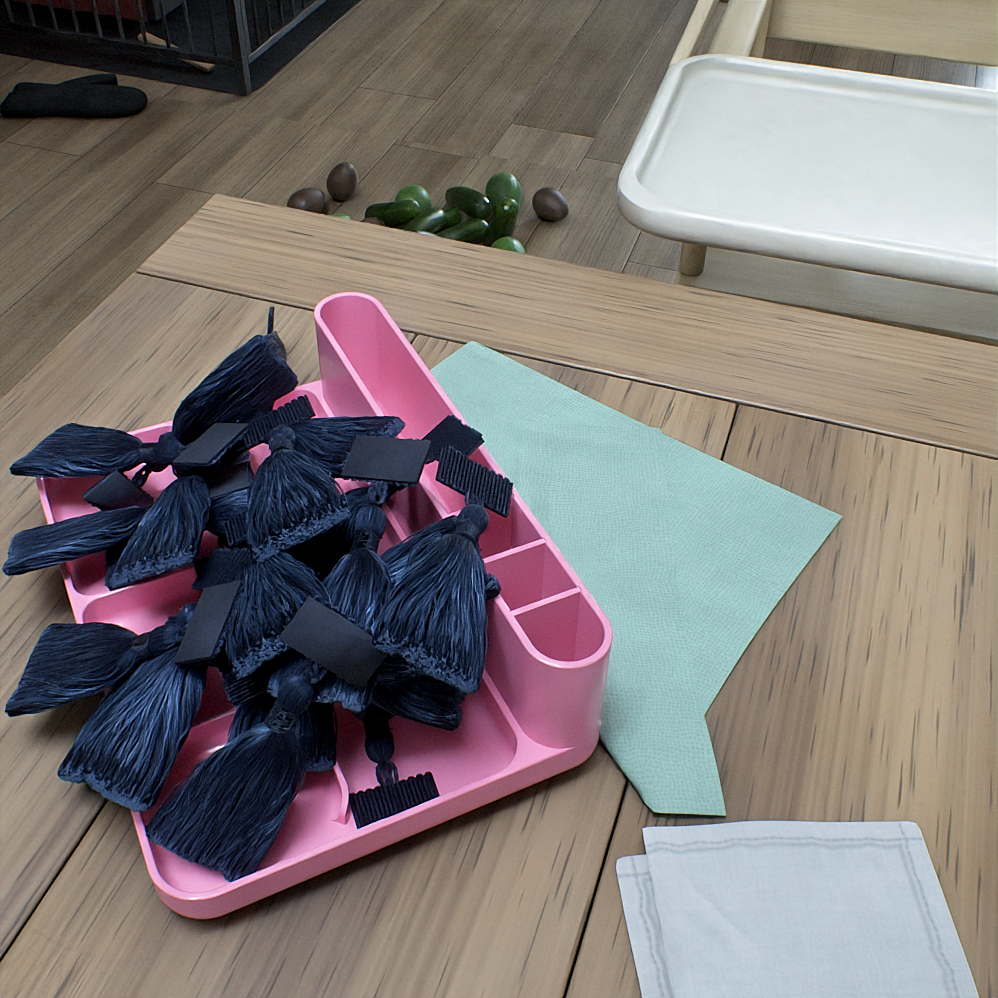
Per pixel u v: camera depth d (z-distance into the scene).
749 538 0.524
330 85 2.593
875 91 0.814
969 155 0.758
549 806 0.423
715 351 0.629
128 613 0.469
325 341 0.513
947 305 0.979
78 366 0.608
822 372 0.617
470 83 2.615
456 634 0.369
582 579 0.496
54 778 0.427
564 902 0.396
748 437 0.577
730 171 0.735
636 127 2.472
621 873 0.403
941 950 0.384
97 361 0.612
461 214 2.192
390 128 2.445
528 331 0.639
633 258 2.091
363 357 0.557
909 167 0.744
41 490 0.501
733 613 0.491
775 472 0.558
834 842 0.413
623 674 0.455
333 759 0.401
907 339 0.641
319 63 2.677
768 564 0.512
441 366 0.613
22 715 0.447
